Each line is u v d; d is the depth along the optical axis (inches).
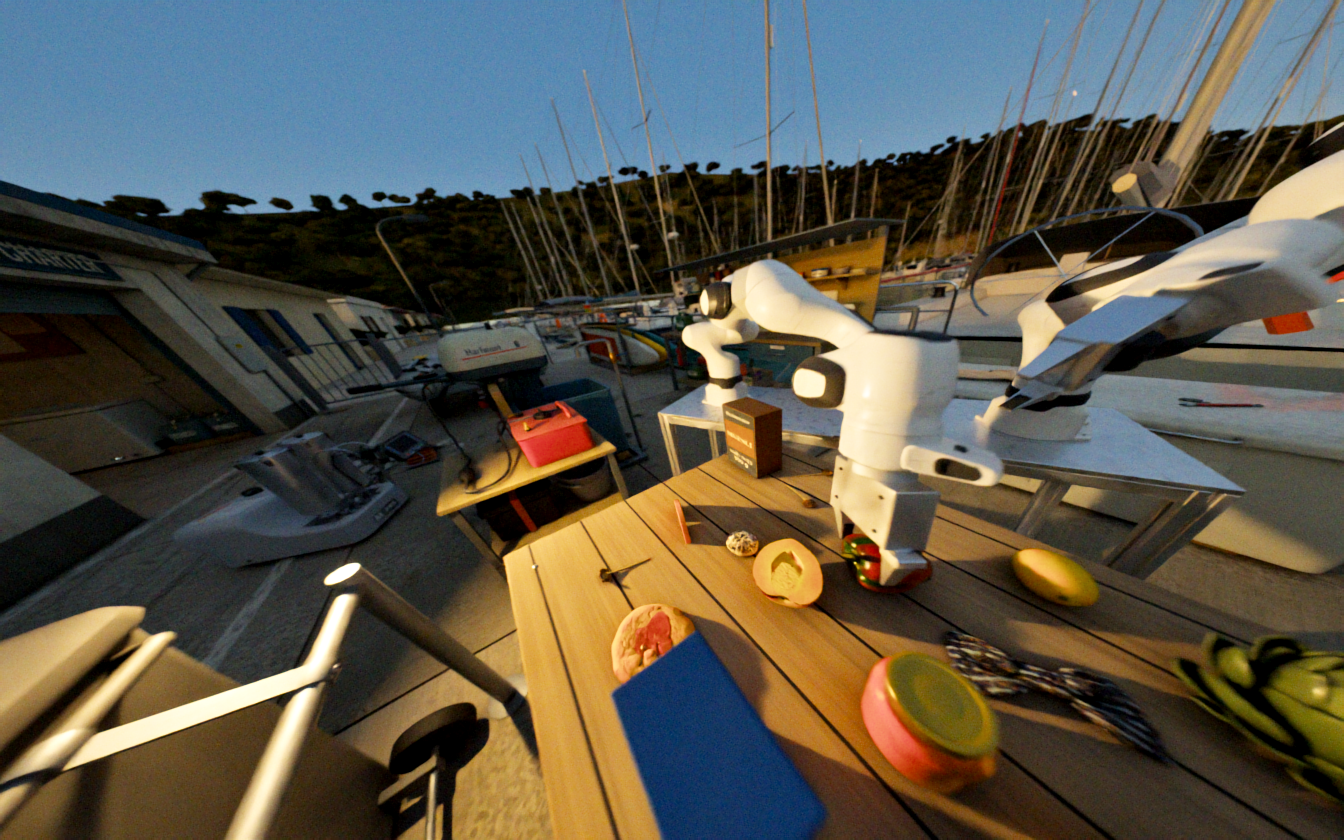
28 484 65.82
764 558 15.44
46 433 114.82
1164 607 12.34
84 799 13.08
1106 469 21.92
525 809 25.98
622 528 20.28
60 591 58.43
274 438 138.25
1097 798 8.26
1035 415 26.01
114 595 55.75
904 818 8.31
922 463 11.00
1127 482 21.39
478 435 111.96
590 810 9.08
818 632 12.94
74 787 12.99
